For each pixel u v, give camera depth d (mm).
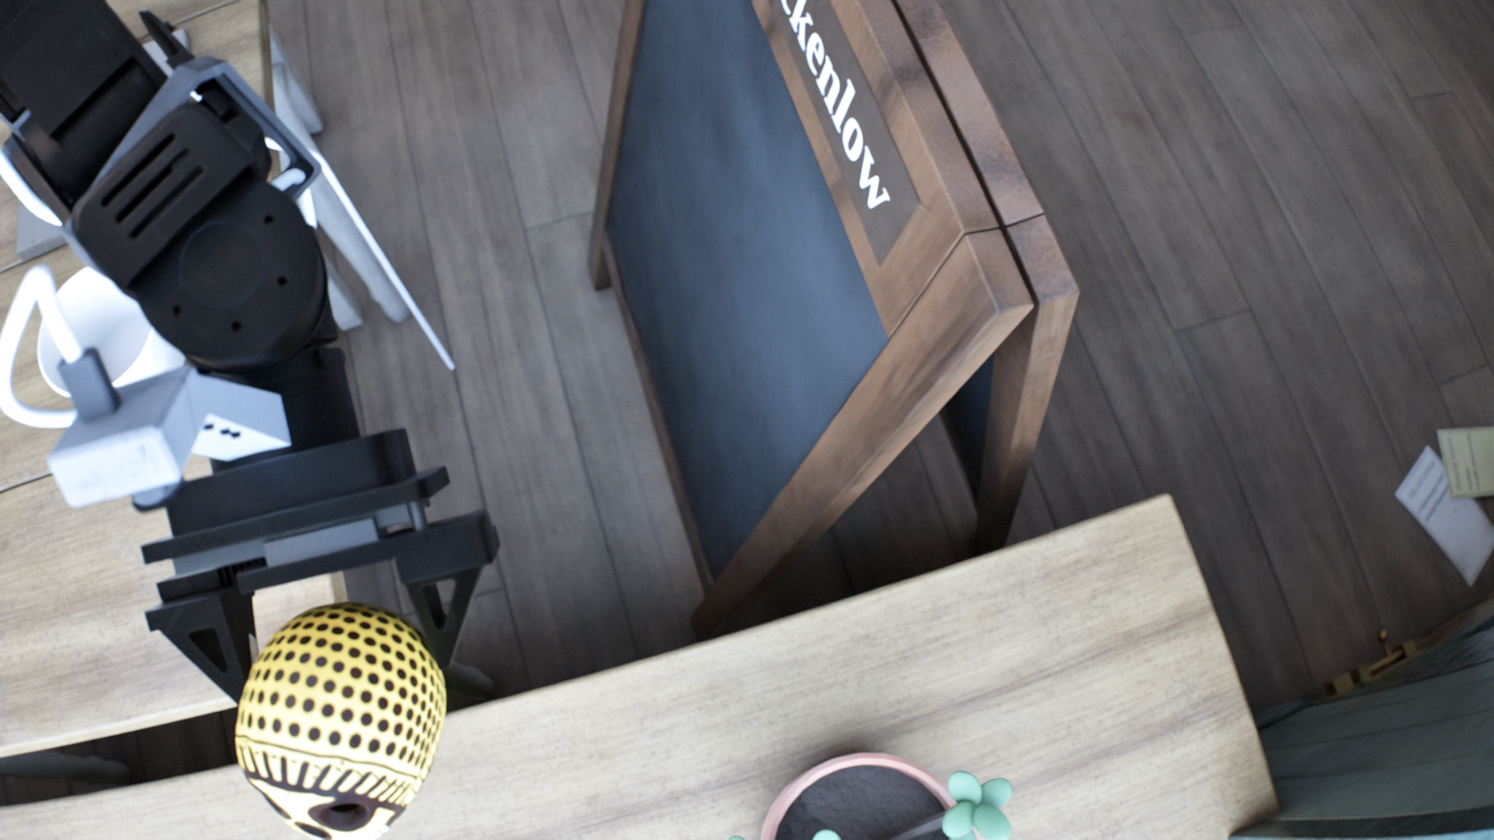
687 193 968
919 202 549
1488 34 1684
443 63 1627
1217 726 681
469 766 681
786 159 724
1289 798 687
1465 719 621
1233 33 1645
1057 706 690
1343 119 1589
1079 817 664
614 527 1372
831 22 597
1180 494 1376
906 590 719
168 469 244
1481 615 1118
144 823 662
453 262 1504
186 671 577
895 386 624
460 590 360
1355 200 1534
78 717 565
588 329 1466
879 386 646
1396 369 1435
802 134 688
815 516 803
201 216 291
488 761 683
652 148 1052
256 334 296
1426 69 1637
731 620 1146
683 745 686
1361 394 1422
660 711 694
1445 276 1489
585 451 1407
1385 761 642
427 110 1596
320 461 346
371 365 1452
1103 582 718
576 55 1626
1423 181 1550
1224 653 699
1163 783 670
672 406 1195
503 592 1345
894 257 590
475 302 1482
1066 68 1613
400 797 353
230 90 353
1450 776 498
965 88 545
